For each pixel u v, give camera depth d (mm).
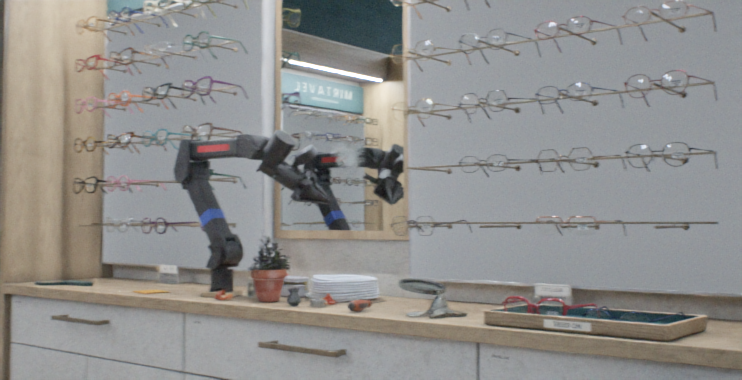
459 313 1789
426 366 1668
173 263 2706
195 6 2571
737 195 1625
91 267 2930
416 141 2114
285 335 1916
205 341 2090
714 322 1623
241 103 2529
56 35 2852
